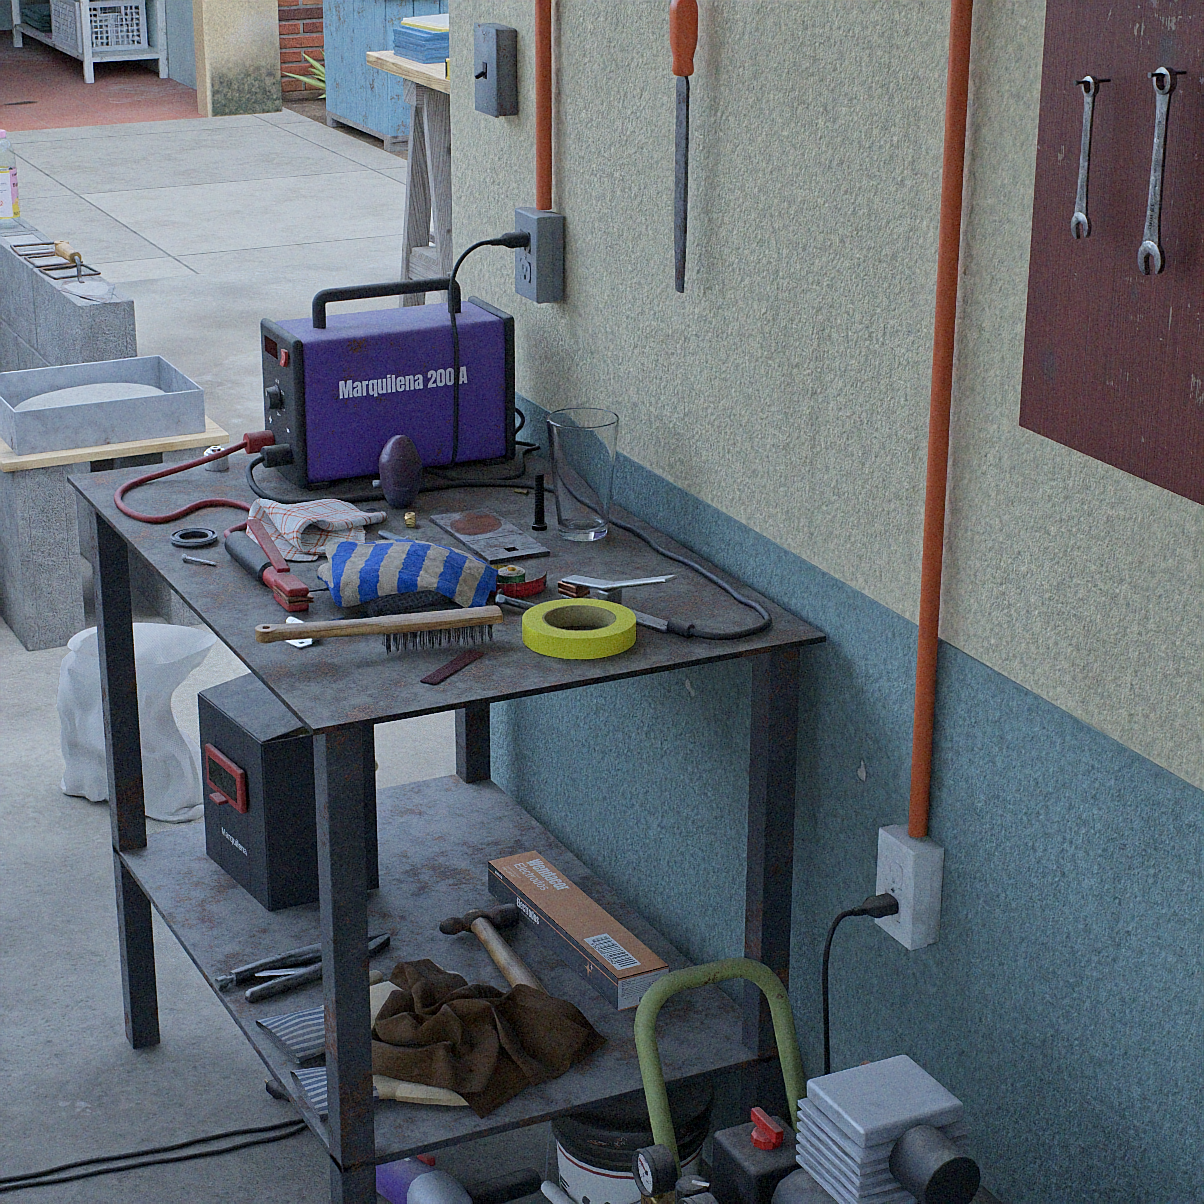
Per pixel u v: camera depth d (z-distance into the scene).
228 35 11.014
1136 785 2.295
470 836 3.469
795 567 2.810
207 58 11.005
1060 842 2.420
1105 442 2.252
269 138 10.587
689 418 2.998
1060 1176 2.509
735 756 3.014
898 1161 2.224
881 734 2.695
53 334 5.431
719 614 2.798
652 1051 2.546
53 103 11.446
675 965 3.122
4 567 5.054
